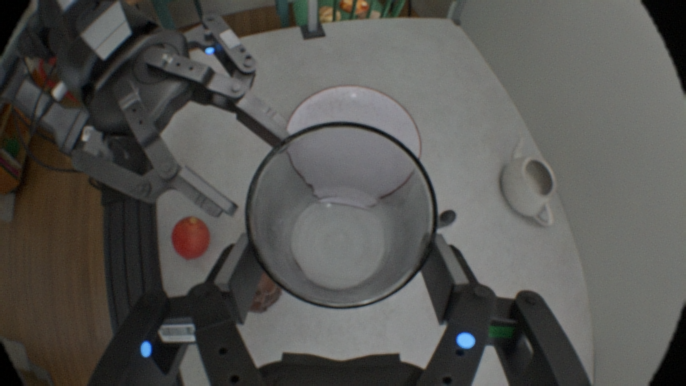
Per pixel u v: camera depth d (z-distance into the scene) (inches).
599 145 15.74
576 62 15.46
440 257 4.09
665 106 6.98
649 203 10.94
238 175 20.84
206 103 6.60
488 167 22.24
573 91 17.00
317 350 16.93
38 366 28.58
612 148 14.36
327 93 22.89
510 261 19.50
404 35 27.50
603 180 16.00
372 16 40.89
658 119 8.35
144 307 2.92
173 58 5.36
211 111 22.80
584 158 17.78
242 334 16.98
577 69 15.65
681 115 4.80
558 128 20.09
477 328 2.72
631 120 11.55
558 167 21.24
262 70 24.61
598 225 17.15
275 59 25.18
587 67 14.47
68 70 4.05
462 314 2.95
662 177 9.10
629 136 12.19
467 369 2.07
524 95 23.28
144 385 2.22
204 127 22.21
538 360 2.27
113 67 4.91
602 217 16.59
